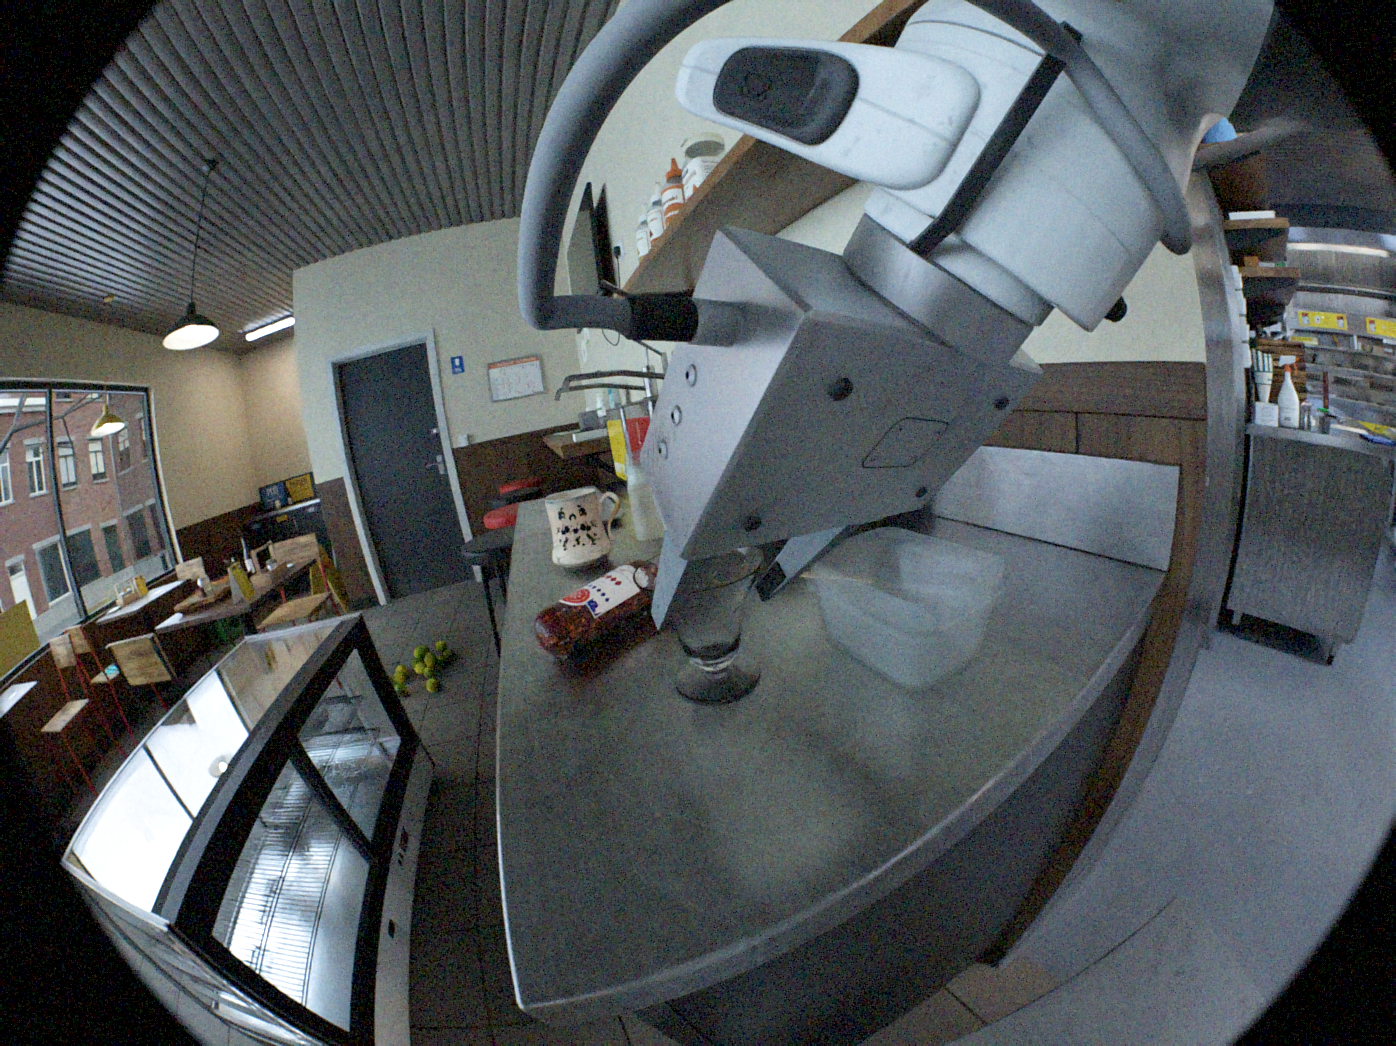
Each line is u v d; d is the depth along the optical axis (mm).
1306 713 444
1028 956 442
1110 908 443
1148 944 100
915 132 65
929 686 245
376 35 753
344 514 2819
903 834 150
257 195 1249
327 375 2593
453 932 650
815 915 124
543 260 60
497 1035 389
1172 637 275
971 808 156
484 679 1912
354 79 935
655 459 149
